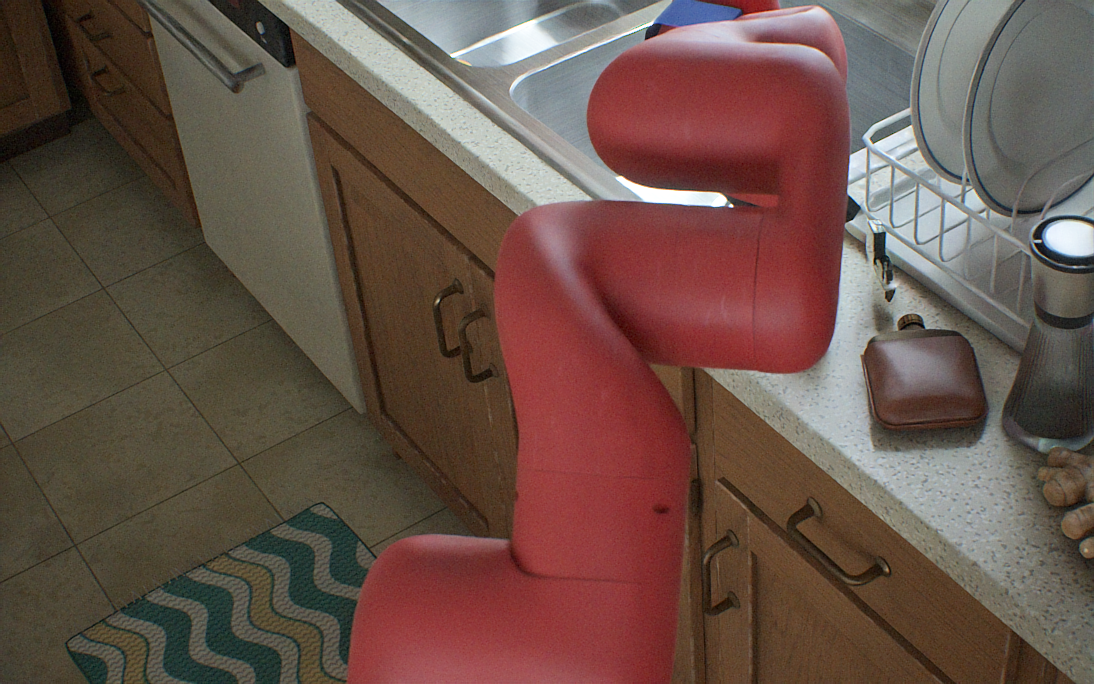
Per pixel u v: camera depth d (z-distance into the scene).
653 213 0.878
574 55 1.976
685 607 1.951
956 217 1.676
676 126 0.921
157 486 2.816
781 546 1.681
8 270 3.319
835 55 1.122
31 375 3.065
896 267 1.631
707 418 1.747
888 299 1.559
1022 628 1.316
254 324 3.120
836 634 1.673
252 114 2.560
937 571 1.449
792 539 1.674
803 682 1.774
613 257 0.866
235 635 2.550
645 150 0.932
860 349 1.546
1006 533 1.360
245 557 2.672
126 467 2.857
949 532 1.367
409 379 2.456
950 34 1.565
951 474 1.416
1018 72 1.539
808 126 0.892
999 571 1.331
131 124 3.262
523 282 0.841
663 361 0.888
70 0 3.270
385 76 1.976
